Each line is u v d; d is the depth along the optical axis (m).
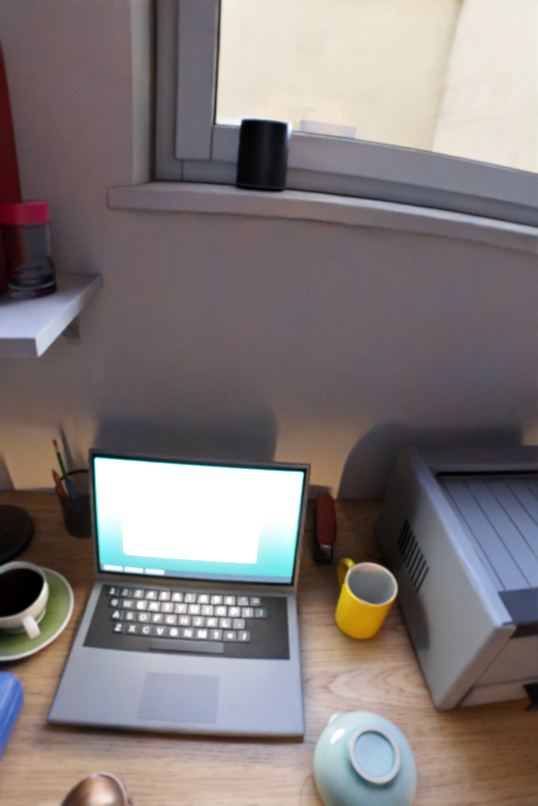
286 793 0.441
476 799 0.446
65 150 0.534
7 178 0.502
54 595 0.624
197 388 0.745
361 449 0.847
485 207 0.790
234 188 0.643
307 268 0.656
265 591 0.673
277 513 0.643
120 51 0.482
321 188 0.753
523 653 0.460
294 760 0.471
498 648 0.443
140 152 0.592
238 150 0.628
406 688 0.560
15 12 0.450
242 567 0.661
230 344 0.709
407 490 0.676
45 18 0.456
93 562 0.700
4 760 0.437
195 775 0.448
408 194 0.769
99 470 0.616
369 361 0.749
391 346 0.737
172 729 0.477
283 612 0.641
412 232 0.597
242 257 0.638
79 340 0.674
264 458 0.836
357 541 0.805
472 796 0.449
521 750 0.493
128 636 0.577
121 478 0.620
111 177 0.560
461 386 0.793
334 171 0.720
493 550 0.557
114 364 0.707
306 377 0.754
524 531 0.592
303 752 0.480
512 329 0.740
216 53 0.629
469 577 0.485
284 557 0.660
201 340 0.701
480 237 0.605
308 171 0.736
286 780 0.452
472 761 0.480
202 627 0.605
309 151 0.699
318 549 0.768
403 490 0.691
